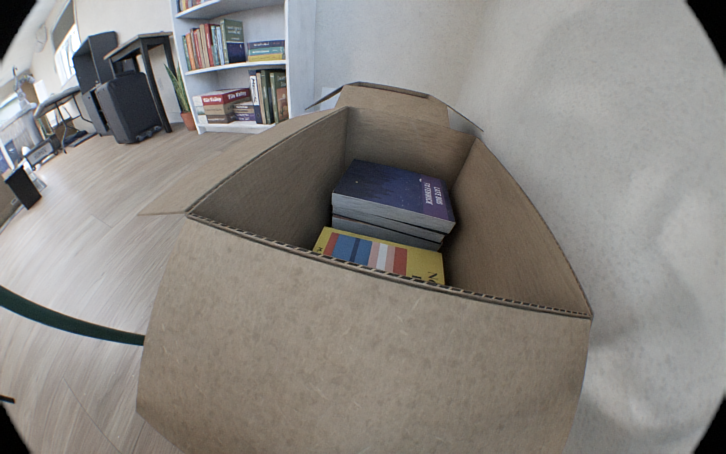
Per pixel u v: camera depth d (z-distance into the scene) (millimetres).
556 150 260
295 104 863
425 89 899
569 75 205
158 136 1003
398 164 458
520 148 373
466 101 761
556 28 201
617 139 137
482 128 585
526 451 56
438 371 77
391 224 368
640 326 86
